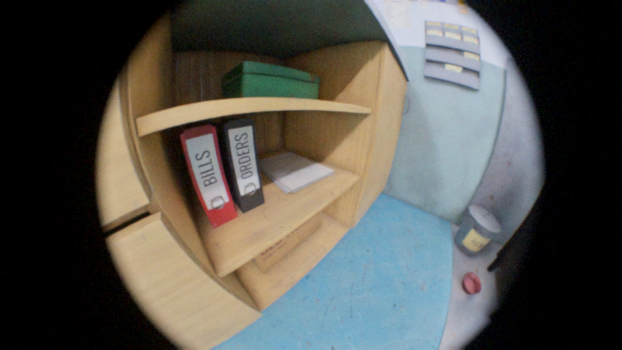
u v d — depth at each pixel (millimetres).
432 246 635
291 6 178
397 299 404
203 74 345
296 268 472
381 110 430
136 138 54
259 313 268
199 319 113
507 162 394
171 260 86
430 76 600
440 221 820
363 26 250
